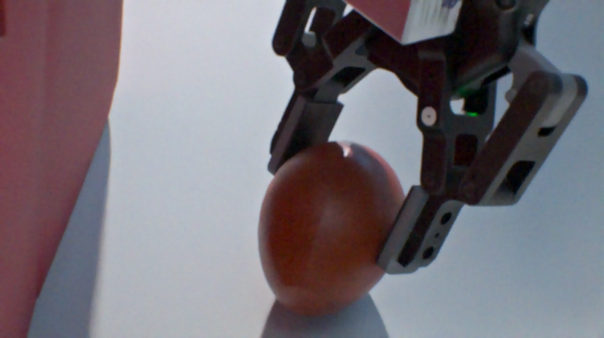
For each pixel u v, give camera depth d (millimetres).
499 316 673
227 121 734
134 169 706
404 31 545
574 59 795
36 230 602
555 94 581
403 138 740
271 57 768
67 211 663
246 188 706
